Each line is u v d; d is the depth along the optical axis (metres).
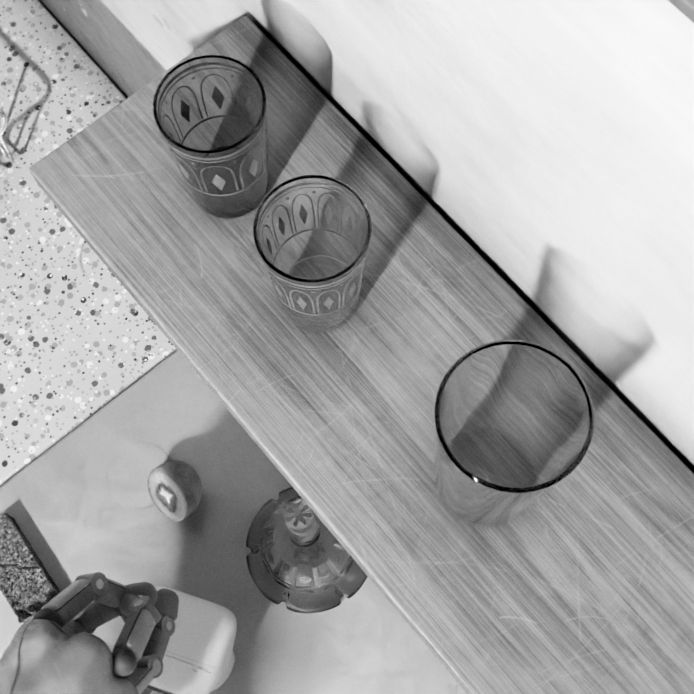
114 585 0.797
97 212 0.646
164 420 1.061
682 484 0.585
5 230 1.132
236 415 0.605
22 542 1.003
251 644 0.990
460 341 0.614
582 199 0.497
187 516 1.006
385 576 0.572
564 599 0.566
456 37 0.494
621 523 0.579
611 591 0.567
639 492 0.584
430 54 0.526
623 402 0.601
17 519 1.032
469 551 0.576
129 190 0.650
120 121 0.666
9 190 1.148
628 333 0.550
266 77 0.674
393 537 0.579
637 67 0.397
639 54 0.391
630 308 0.530
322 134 0.660
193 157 0.562
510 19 0.447
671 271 0.474
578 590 0.568
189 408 1.064
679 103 0.391
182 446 1.052
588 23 0.404
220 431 1.056
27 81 1.191
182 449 1.051
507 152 0.528
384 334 0.617
